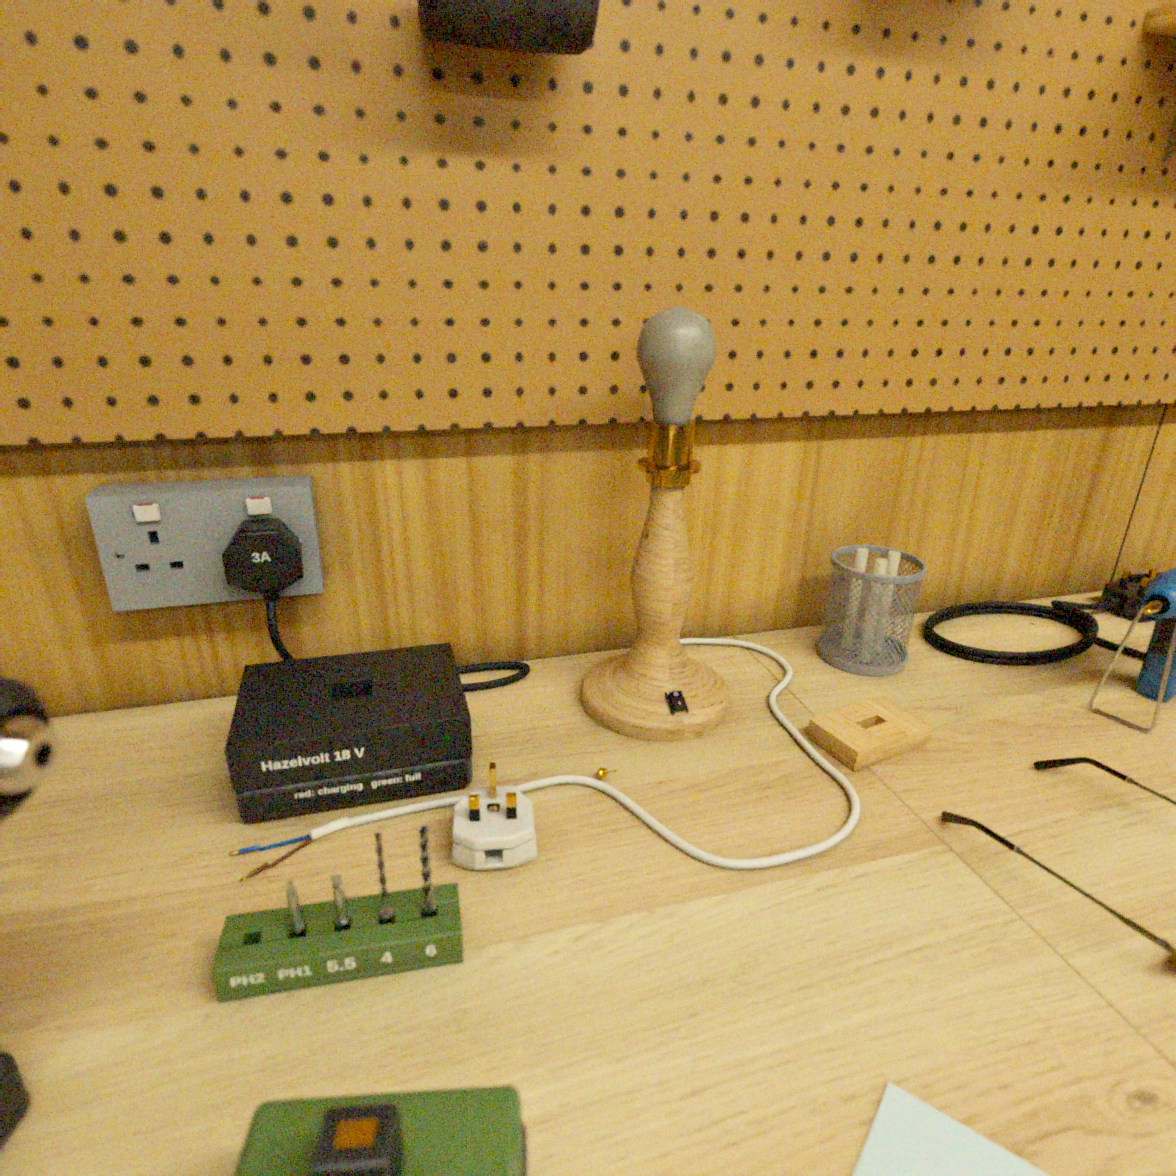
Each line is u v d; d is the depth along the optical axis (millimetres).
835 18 553
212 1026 367
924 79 588
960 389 706
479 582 671
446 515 639
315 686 538
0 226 463
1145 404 811
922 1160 318
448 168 519
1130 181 673
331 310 532
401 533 634
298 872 459
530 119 522
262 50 467
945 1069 355
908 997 390
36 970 393
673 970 402
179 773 544
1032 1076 353
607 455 660
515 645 705
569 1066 353
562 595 699
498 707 633
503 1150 267
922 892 456
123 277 491
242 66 467
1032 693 674
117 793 522
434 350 561
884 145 599
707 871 468
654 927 428
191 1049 356
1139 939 427
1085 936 428
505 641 701
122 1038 360
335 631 650
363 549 630
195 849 475
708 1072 352
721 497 708
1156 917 442
